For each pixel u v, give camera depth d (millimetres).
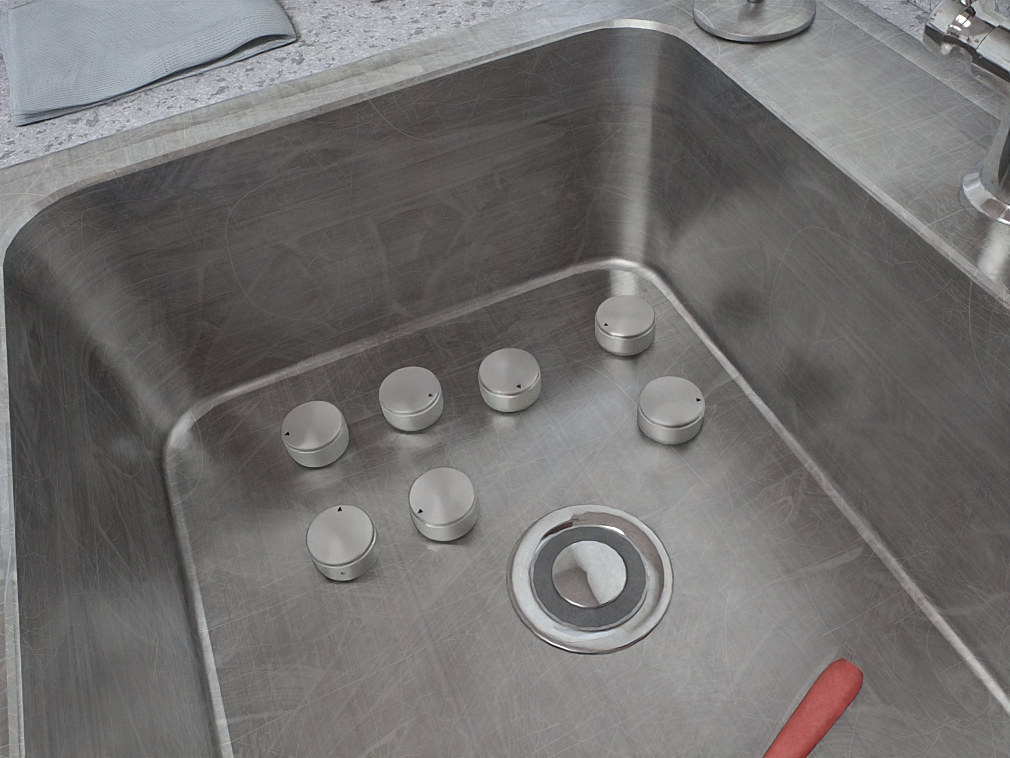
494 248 587
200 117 481
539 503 502
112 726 329
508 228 580
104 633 357
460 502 484
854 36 466
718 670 429
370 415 557
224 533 511
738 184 483
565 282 617
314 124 481
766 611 446
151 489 502
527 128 534
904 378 405
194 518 520
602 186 582
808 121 422
